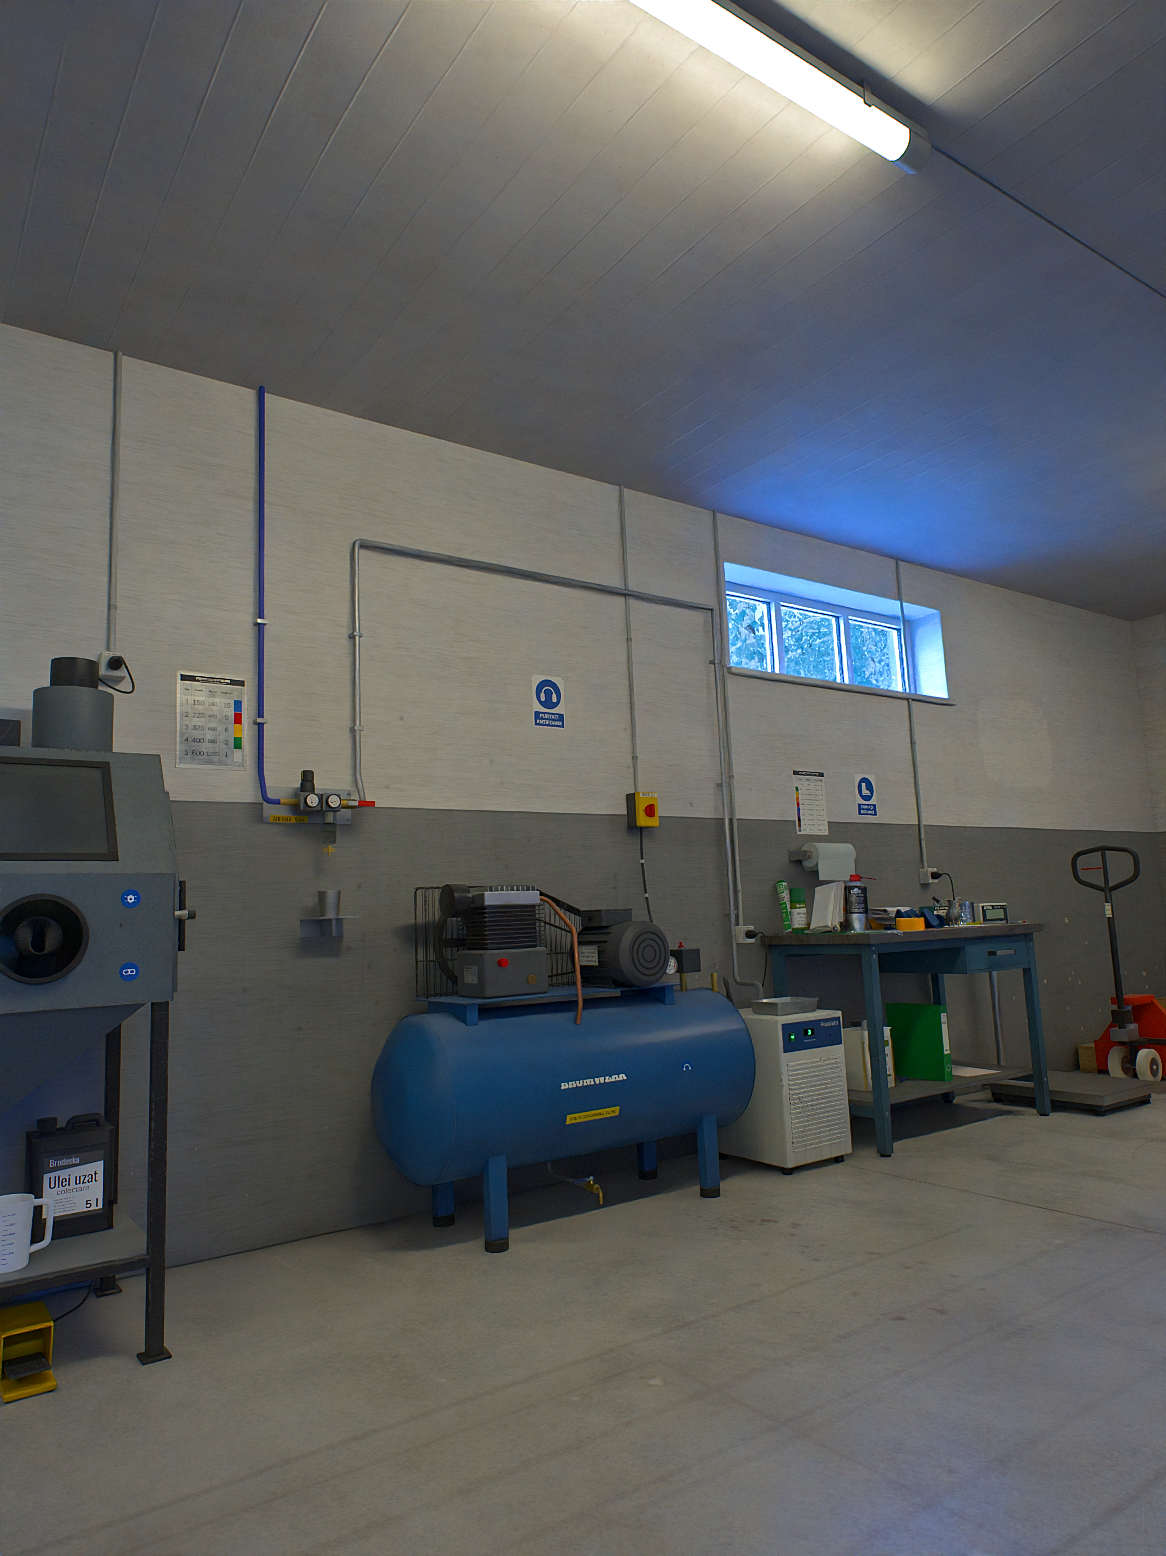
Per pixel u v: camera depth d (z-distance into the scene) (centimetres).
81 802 290.3
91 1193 251.6
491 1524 160.8
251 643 331.9
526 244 276.7
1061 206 270.5
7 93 220.7
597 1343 228.1
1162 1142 393.5
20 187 248.2
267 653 334.5
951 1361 211.7
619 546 429.0
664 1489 168.7
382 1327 242.5
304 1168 318.0
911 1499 162.9
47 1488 177.0
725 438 394.0
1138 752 660.1
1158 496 468.7
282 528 343.6
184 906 260.1
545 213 265.0
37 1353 226.8
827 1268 269.9
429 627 370.9
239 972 315.1
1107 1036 546.8
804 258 287.6
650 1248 292.4
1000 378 357.7
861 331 325.0
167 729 312.9
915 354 339.9
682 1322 238.0
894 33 214.9
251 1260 296.7
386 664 358.8
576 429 381.8
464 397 355.3
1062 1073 503.8
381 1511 165.7
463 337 319.1
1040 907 571.0
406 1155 294.6
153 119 229.3
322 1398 206.8
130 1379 219.6
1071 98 234.3
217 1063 307.6
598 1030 326.3
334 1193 322.3
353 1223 324.4
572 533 415.4
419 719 363.2
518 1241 304.0
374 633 357.8
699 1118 345.6
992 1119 448.7
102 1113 288.0
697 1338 228.6
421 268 284.9
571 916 388.8
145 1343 230.7
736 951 429.4
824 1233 299.4
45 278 282.5
